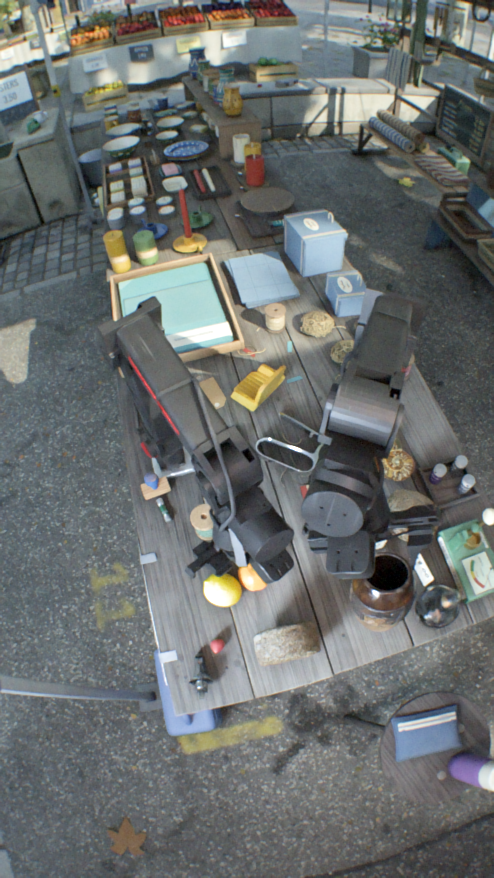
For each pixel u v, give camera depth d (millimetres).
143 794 1264
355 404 423
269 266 1255
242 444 535
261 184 1590
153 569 859
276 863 1129
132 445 999
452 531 833
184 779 1293
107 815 1220
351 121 3473
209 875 1111
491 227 2144
